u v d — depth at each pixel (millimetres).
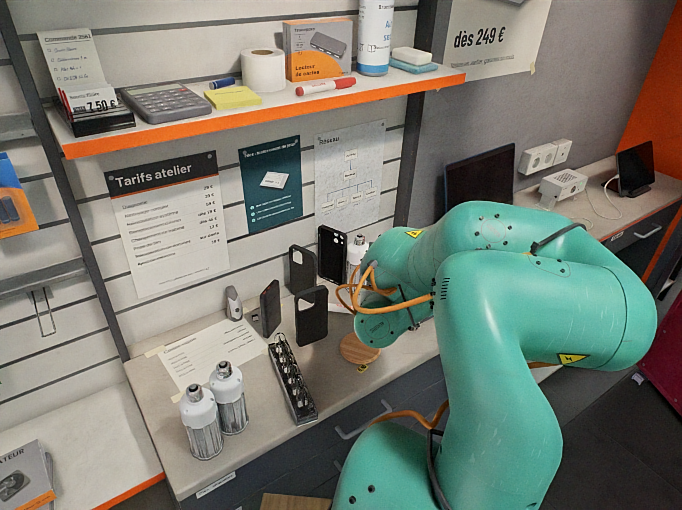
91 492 880
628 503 1699
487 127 1444
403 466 388
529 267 348
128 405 1037
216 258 1064
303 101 794
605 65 1652
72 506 858
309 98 805
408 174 1241
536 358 359
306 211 1151
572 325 339
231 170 973
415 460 391
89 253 845
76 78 685
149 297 1015
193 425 770
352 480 395
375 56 905
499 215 442
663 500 1713
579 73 1584
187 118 704
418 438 415
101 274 924
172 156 886
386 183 1265
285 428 891
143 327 1046
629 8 1559
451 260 357
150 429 881
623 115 1924
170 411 913
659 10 1673
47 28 681
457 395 332
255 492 957
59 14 681
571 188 1582
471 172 1395
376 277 701
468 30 1192
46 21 676
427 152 1343
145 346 1047
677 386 1957
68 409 1024
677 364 1948
